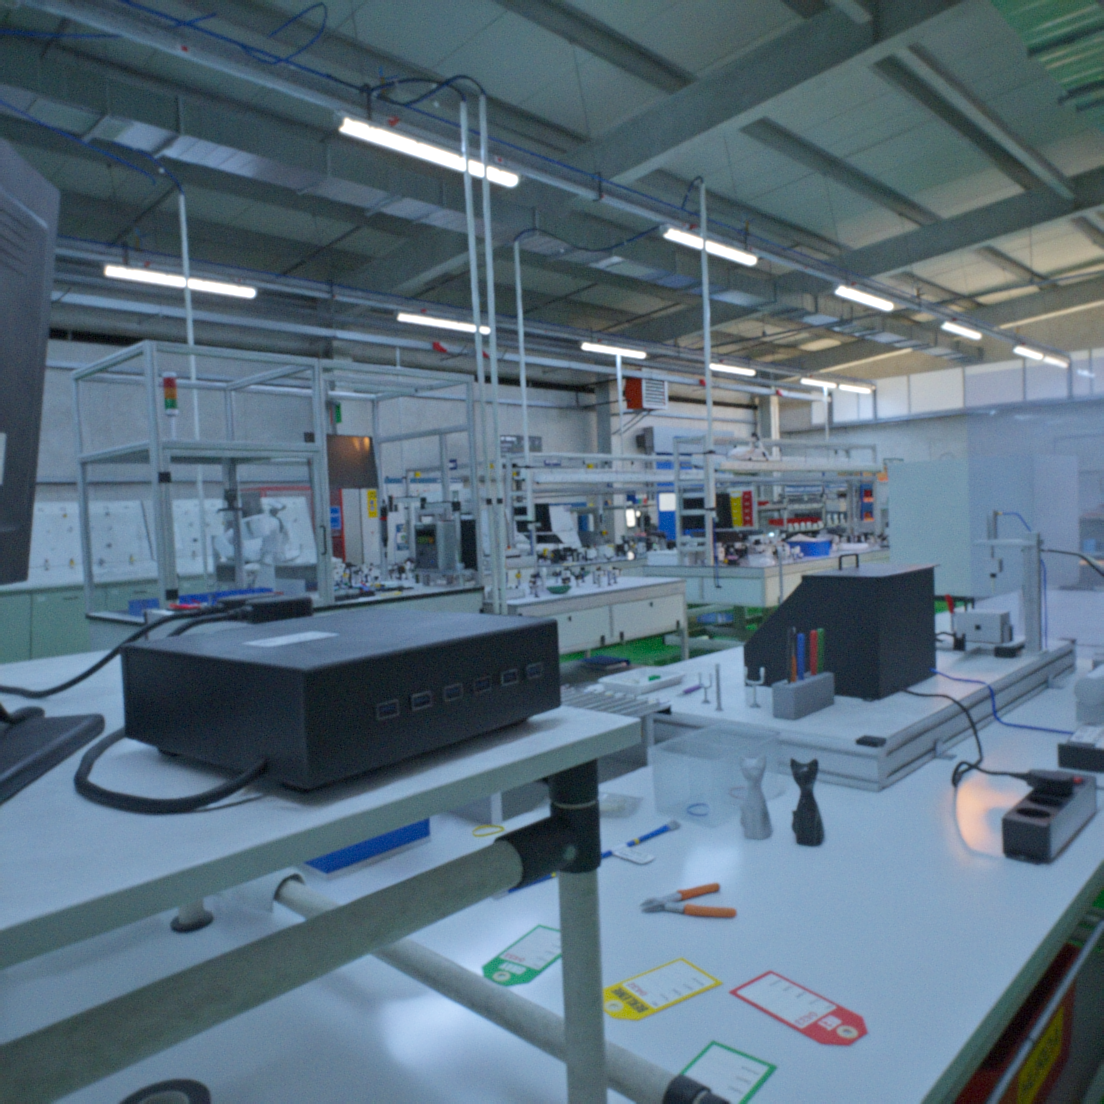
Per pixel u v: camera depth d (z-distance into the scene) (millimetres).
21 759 480
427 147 5712
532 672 548
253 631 569
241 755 454
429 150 5724
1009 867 1073
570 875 564
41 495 10001
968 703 1653
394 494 13323
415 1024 796
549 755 507
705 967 872
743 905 1003
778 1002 803
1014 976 832
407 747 468
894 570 1731
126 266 8129
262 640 521
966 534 5770
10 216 588
